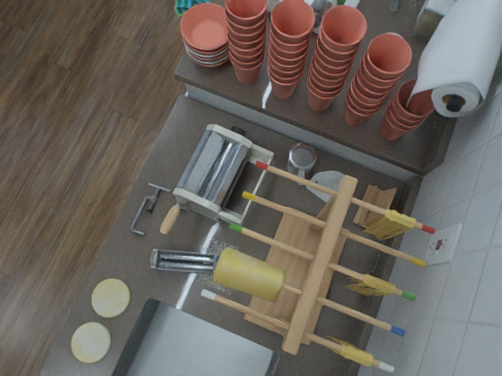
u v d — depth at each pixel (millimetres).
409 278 865
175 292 1058
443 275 709
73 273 1846
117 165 1963
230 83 1072
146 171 1129
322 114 1057
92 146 1982
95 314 1043
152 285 1061
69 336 1030
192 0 2148
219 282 719
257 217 1106
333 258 1069
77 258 1861
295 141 1156
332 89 927
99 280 1062
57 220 1898
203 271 1071
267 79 1077
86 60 2084
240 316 1048
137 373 1153
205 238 1091
